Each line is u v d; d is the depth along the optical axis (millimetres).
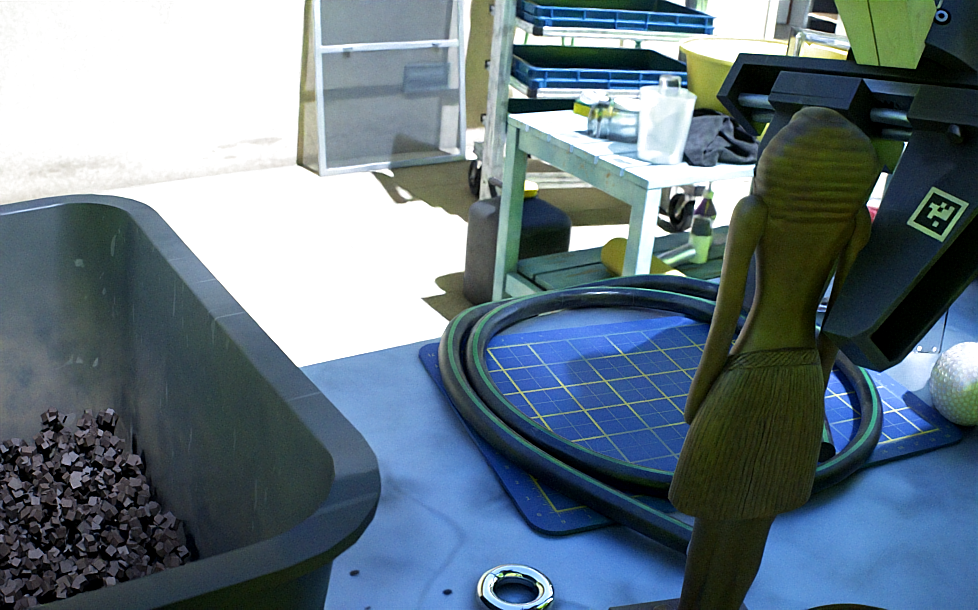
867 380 541
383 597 376
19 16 2778
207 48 3183
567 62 3233
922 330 276
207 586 189
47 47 2872
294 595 217
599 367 558
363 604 371
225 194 3218
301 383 266
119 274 383
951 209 262
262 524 280
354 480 228
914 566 413
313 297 2554
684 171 1924
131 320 380
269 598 211
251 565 197
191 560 344
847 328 269
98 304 391
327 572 230
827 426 493
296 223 3023
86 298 390
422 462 463
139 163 3216
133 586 186
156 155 3240
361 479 229
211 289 315
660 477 441
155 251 344
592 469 450
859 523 442
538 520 425
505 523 426
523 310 603
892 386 564
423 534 414
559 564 403
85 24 2912
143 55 3068
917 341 278
